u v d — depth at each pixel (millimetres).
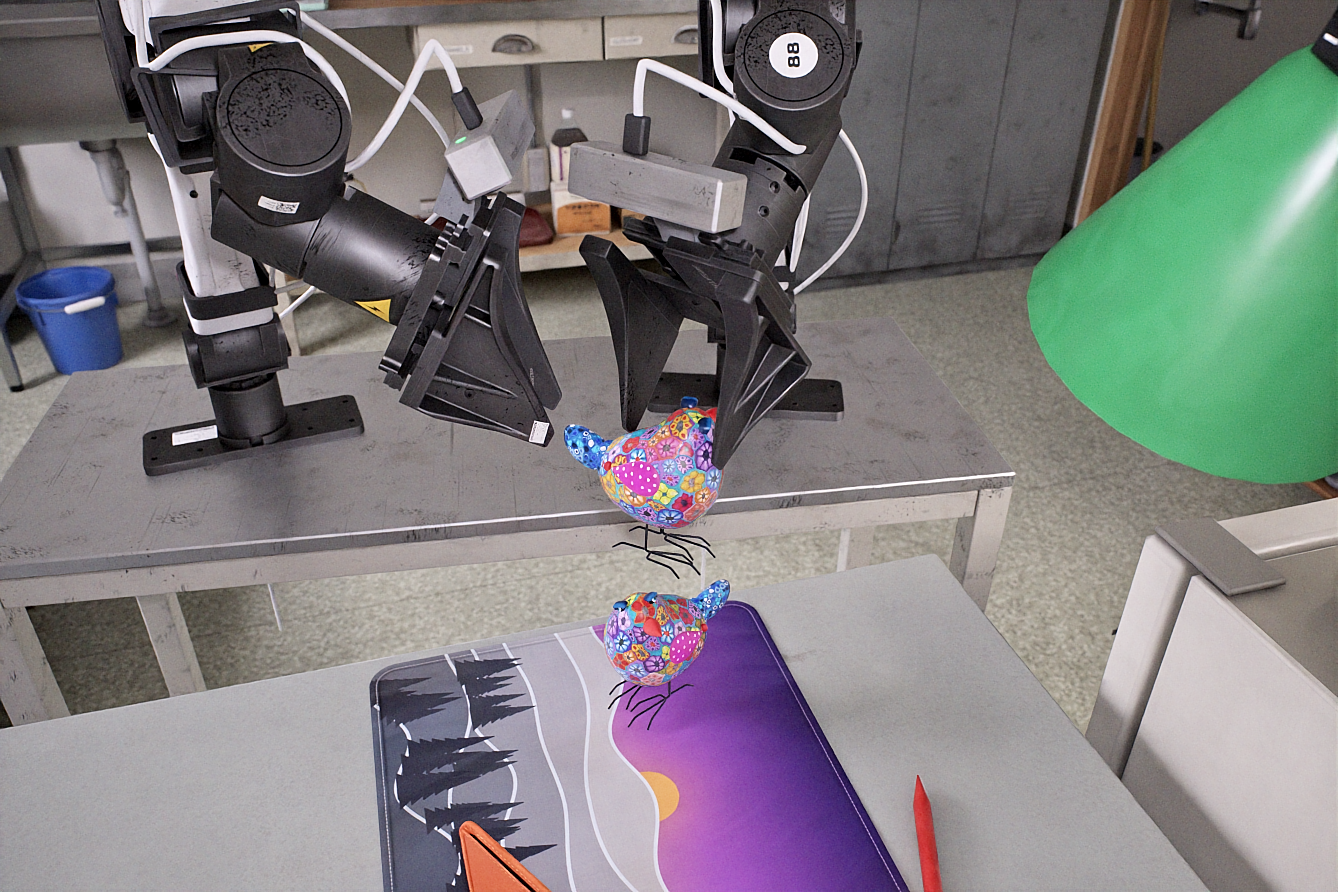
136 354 2741
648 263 3289
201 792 667
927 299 3074
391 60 2883
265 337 919
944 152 2973
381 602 1914
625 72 3082
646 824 648
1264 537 706
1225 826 673
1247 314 363
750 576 1986
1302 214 344
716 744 703
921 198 3029
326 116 472
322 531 891
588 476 966
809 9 510
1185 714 695
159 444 988
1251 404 375
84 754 692
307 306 3000
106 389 1098
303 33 2785
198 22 534
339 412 1041
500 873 510
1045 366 2722
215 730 711
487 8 2390
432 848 632
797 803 662
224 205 517
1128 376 393
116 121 2338
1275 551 702
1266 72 362
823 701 739
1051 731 716
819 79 504
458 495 938
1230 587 649
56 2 2488
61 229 2861
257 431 983
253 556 887
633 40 2545
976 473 975
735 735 710
